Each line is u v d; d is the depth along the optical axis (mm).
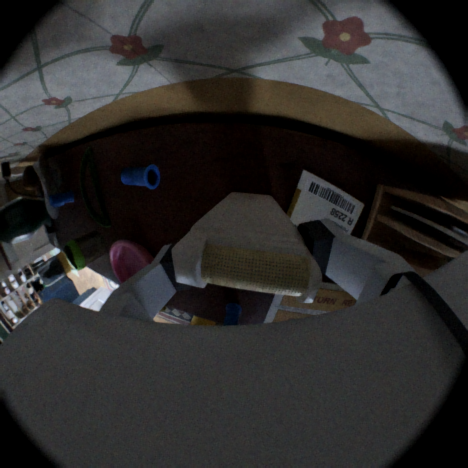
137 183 166
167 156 171
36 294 1629
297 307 212
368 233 138
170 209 198
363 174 125
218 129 147
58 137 144
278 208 99
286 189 156
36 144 127
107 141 178
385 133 76
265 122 159
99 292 1799
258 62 57
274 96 94
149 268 57
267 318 235
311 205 154
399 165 119
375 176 121
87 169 207
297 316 219
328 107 84
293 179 150
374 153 131
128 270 262
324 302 198
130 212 217
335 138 143
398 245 128
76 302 1682
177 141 161
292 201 156
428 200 56
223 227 63
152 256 238
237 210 88
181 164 171
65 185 240
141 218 216
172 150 167
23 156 154
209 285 235
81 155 198
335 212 150
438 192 101
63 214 282
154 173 174
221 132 148
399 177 109
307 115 111
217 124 146
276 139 139
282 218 77
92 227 259
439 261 89
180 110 142
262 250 50
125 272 262
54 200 197
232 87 91
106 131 189
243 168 159
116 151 182
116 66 51
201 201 184
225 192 174
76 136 172
